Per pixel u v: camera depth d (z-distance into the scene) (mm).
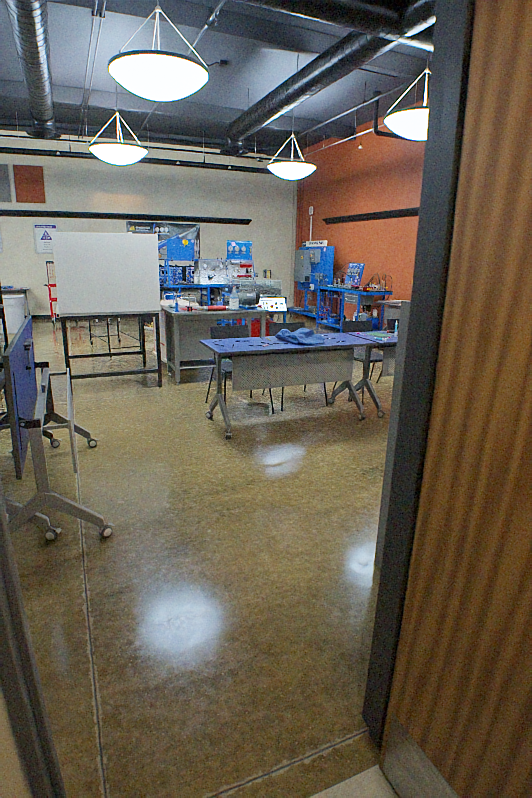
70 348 7449
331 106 8477
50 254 10439
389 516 1277
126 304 4932
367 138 9479
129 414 4428
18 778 861
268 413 4549
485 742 951
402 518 1198
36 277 10454
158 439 3846
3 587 778
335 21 3912
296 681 1654
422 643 1113
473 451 915
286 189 12241
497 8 745
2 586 771
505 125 766
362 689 1624
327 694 1603
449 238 971
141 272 4904
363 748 1413
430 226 1024
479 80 799
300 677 1671
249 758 1377
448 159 933
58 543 2421
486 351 861
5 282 10224
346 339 4356
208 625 1907
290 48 5541
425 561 1076
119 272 4812
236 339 4222
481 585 928
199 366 5567
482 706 952
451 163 927
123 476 3188
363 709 1505
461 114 899
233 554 2380
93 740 1412
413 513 1164
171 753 1384
